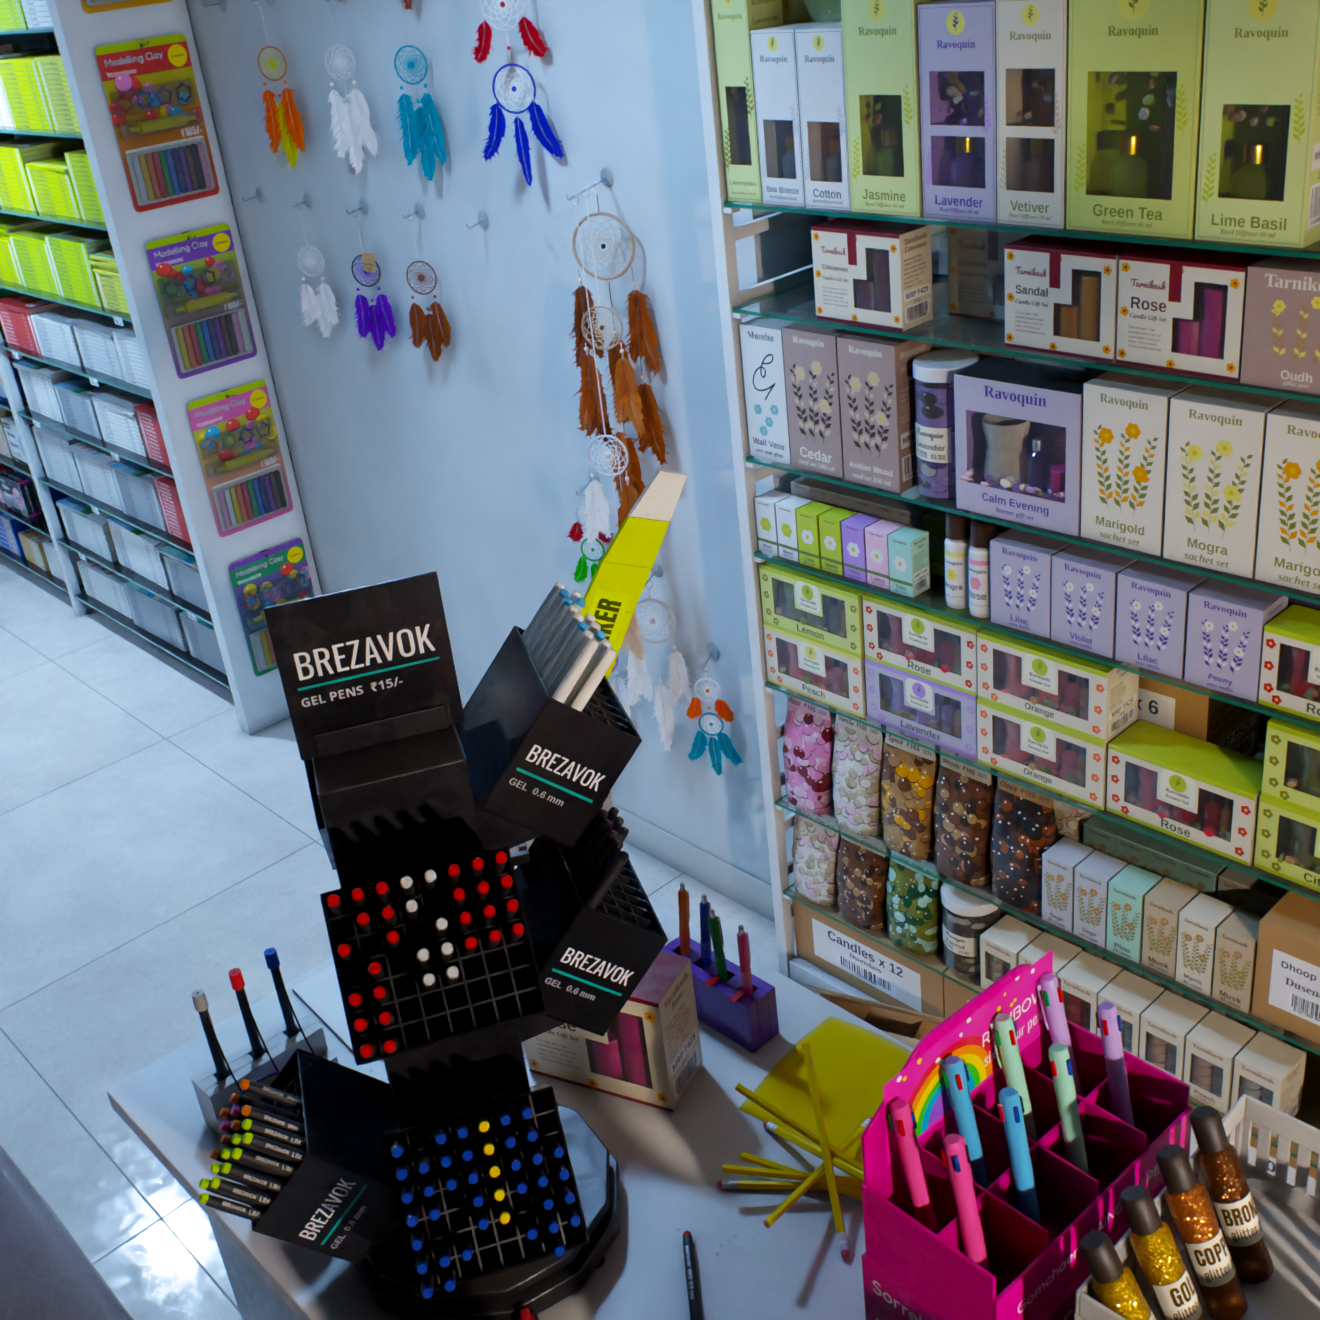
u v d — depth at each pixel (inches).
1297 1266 41.02
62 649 186.61
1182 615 76.85
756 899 122.73
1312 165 63.74
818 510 94.88
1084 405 76.48
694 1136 55.60
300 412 150.16
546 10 101.15
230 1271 65.37
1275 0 62.03
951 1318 41.11
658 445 107.82
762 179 86.89
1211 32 64.46
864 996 110.28
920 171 78.52
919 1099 42.73
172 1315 93.75
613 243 105.16
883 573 91.84
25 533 205.25
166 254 140.46
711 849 125.20
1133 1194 38.08
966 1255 41.16
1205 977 84.90
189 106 138.40
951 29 73.90
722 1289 49.43
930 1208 42.19
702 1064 58.80
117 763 158.66
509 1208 45.48
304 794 148.61
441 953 38.41
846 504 96.72
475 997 43.39
